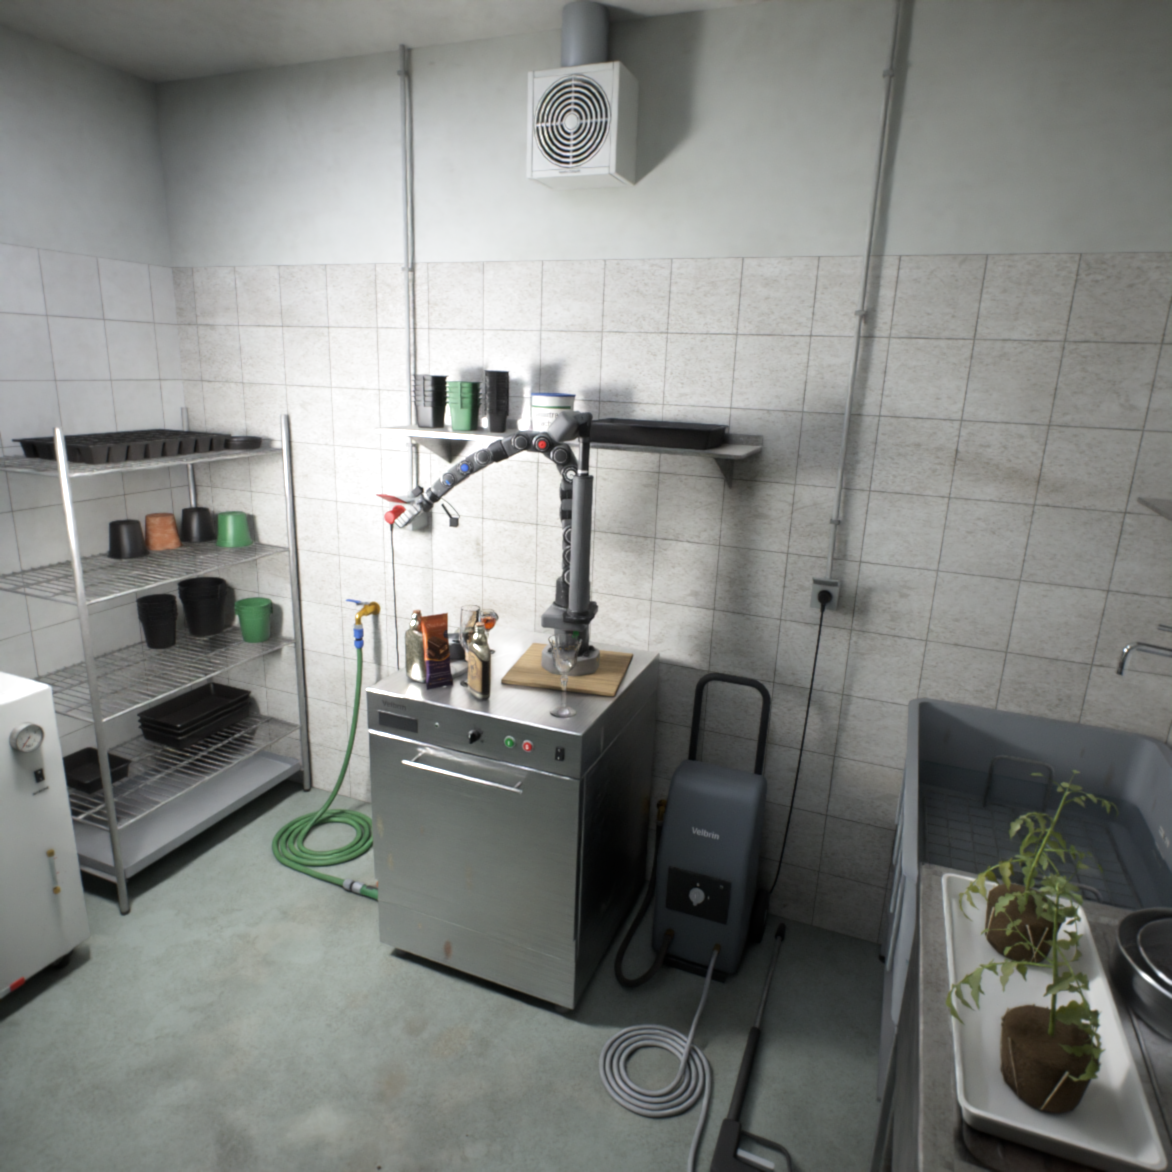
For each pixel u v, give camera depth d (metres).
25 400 2.502
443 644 2.121
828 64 1.979
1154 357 1.867
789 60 2.009
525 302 2.430
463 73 2.336
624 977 2.274
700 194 2.166
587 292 2.349
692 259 2.214
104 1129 1.799
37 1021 2.082
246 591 3.158
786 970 2.359
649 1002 2.222
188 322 2.951
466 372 2.562
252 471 3.001
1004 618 2.125
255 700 3.283
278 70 2.565
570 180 2.186
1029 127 1.854
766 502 2.294
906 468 2.130
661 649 2.529
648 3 2.030
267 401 2.896
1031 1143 0.858
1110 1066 0.968
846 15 1.940
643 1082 1.971
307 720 3.197
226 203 2.762
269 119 2.620
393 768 2.144
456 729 2.029
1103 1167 0.835
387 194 2.521
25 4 2.150
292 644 3.130
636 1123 1.863
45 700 2.060
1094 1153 0.827
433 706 2.040
